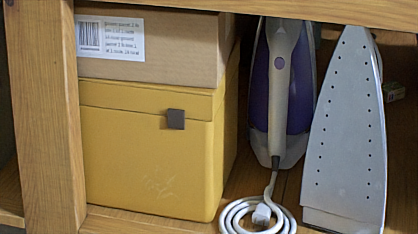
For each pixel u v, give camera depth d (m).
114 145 0.970
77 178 0.952
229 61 1.005
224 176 1.040
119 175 0.985
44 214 0.973
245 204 1.011
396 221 0.986
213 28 0.886
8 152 1.137
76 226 0.967
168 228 0.973
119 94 0.940
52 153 0.932
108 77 0.938
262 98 1.115
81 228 0.969
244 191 1.053
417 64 1.465
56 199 0.958
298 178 1.084
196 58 0.905
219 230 0.970
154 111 0.936
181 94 0.918
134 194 0.990
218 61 0.905
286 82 1.025
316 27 1.505
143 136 0.953
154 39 0.906
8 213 0.994
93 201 1.012
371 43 0.852
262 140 1.112
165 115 1.018
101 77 0.940
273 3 0.790
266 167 1.111
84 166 0.994
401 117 1.258
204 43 0.896
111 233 0.961
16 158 1.126
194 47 0.900
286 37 1.013
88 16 0.911
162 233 0.963
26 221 0.986
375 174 0.889
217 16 0.880
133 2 0.830
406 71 1.433
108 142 0.970
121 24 0.907
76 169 0.946
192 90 0.913
